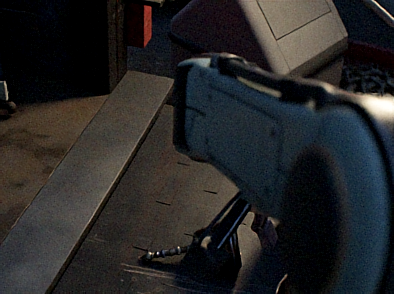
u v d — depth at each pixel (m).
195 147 0.337
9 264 0.871
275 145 0.217
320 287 0.141
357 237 0.129
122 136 1.091
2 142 1.095
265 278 0.820
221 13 1.449
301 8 1.465
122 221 0.928
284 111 0.212
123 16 1.173
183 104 0.356
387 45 2.788
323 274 0.139
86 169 1.027
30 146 1.082
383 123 0.133
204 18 1.503
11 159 1.057
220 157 0.288
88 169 1.026
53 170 1.029
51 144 1.084
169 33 1.629
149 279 0.836
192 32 1.560
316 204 0.144
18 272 0.859
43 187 0.997
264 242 0.565
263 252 0.857
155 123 1.116
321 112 0.159
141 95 1.188
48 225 0.930
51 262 0.871
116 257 0.872
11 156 1.063
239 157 0.260
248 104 0.252
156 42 2.858
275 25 1.407
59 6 1.171
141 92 1.196
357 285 0.129
